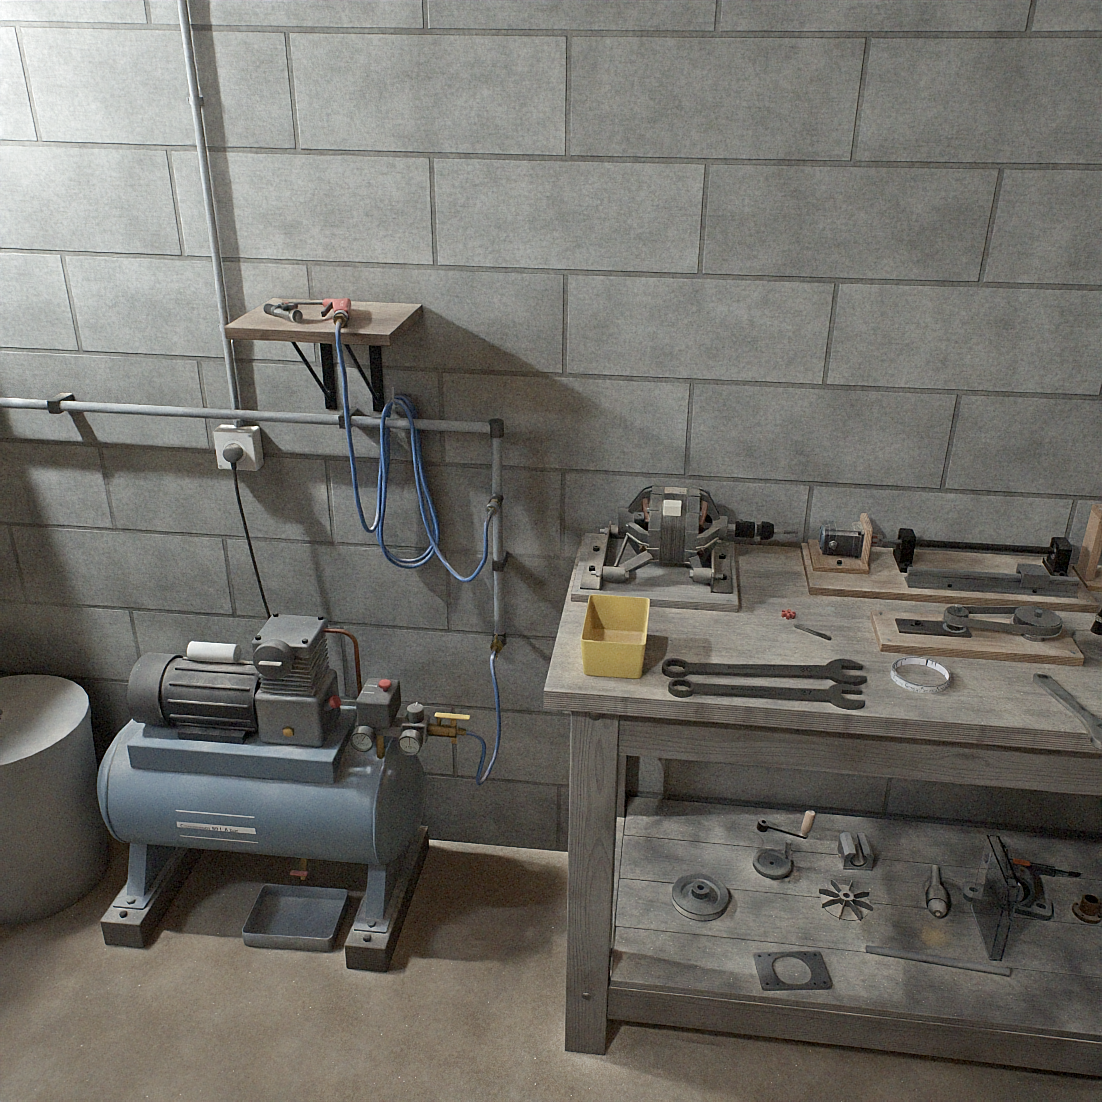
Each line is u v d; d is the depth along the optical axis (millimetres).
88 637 2492
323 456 2217
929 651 1785
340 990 2213
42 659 2536
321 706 2158
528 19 1817
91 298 2130
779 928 2113
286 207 2004
